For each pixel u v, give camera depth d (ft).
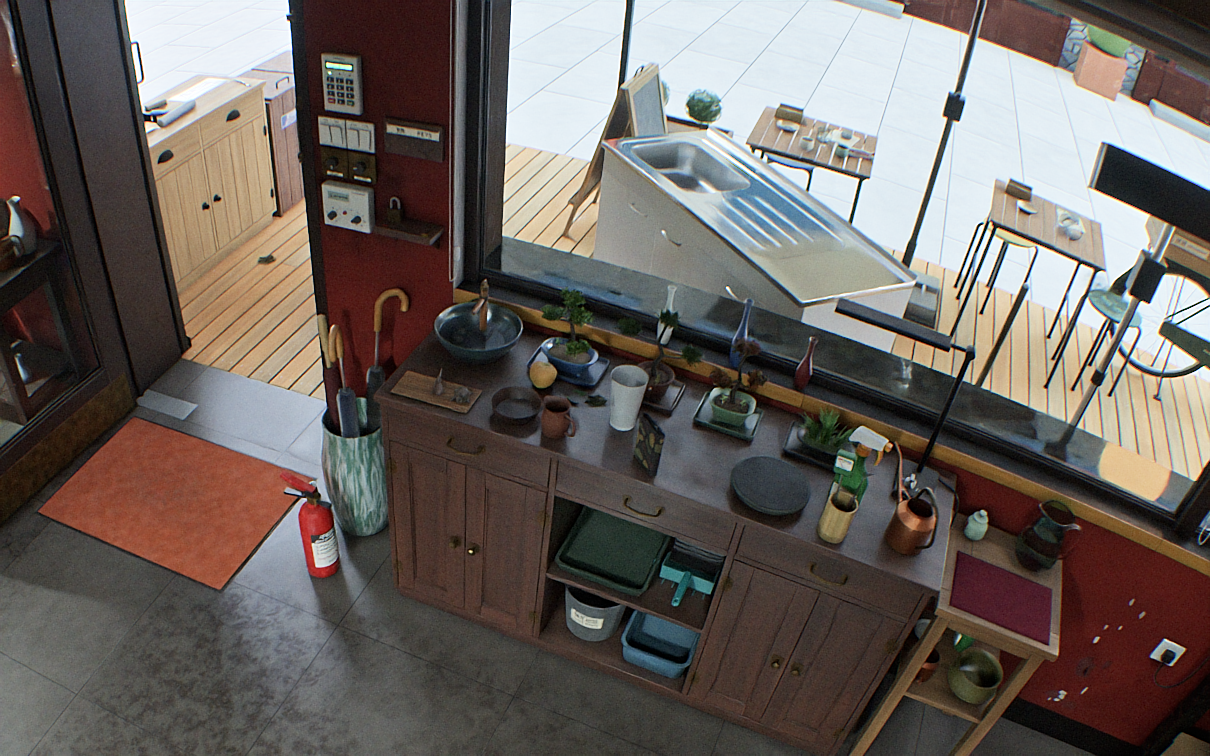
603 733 8.981
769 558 7.183
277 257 14.157
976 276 12.293
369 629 9.672
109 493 10.803
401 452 8.159
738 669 8.344
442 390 7.697
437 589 9.426
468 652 9.527
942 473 7.382
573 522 8.849
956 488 7.497
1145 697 7.983
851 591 7.033
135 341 11.428
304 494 9.292
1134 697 8.057
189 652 9.430
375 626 9.698
